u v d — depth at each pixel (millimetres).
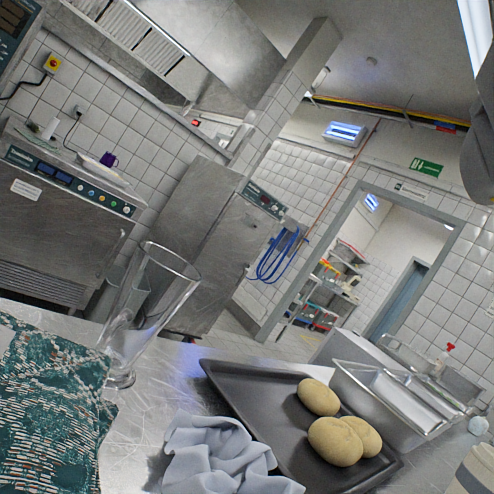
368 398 645
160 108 2322
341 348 1762
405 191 3156
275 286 3820
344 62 3282
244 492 277
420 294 2730
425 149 3153
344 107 3907
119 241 1728
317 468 393
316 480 367
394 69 2883
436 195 2930
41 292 1689
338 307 6748
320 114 4325
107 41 4557
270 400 513
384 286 6257
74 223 1599
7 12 1046
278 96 2821
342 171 3764
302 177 4141
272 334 4330
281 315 3723
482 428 1090
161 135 2465
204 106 4022
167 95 5125
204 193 2319
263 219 2294
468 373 2264
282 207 2345
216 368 489
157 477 255
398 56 2674
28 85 1821
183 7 2196
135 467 252
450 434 921
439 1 1901
